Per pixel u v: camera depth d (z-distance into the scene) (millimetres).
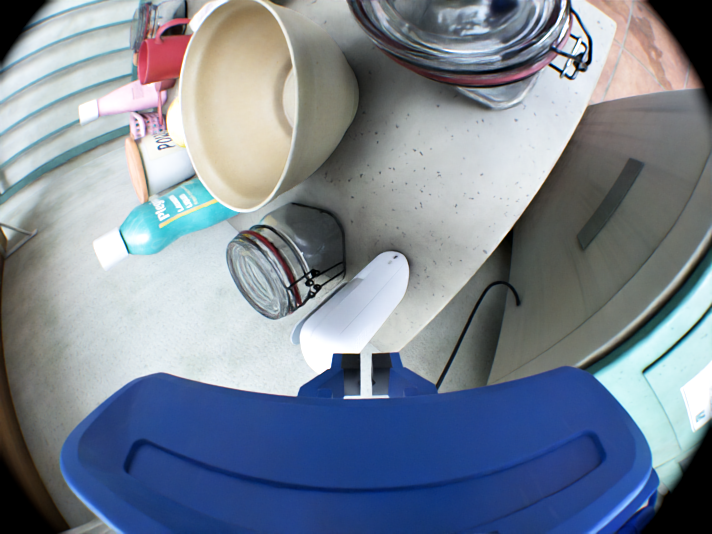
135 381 68
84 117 233
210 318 313
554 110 102
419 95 155
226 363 280
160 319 283
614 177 174
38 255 225
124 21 230
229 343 299
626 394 84
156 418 56
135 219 245
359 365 114
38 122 198
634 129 127
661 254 73
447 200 187
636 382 76
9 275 154
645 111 96
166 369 243
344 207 254
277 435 60
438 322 423
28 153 212
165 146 328
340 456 53
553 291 239
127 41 304
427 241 217
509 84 73
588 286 169
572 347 147
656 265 77
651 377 62
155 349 253
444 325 421
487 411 63
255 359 297
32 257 213
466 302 478
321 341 152
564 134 106
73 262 265
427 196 196
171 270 340
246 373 280
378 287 190
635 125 124
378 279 195
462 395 73
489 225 175
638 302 87
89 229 321
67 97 241
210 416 63
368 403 75
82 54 203
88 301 243
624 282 114
